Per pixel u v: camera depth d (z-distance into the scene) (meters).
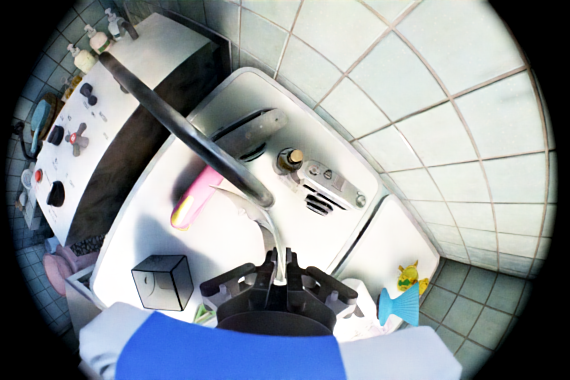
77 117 0.188
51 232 0.553
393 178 0.349
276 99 0.326
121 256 0.246
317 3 0.138
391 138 0.262
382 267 0.364
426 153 0.223
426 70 0.127
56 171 0.172
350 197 0.257
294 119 0.332
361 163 0.359
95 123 0.202
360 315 0.297
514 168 0.093
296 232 0.323
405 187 0.339
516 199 0.105
